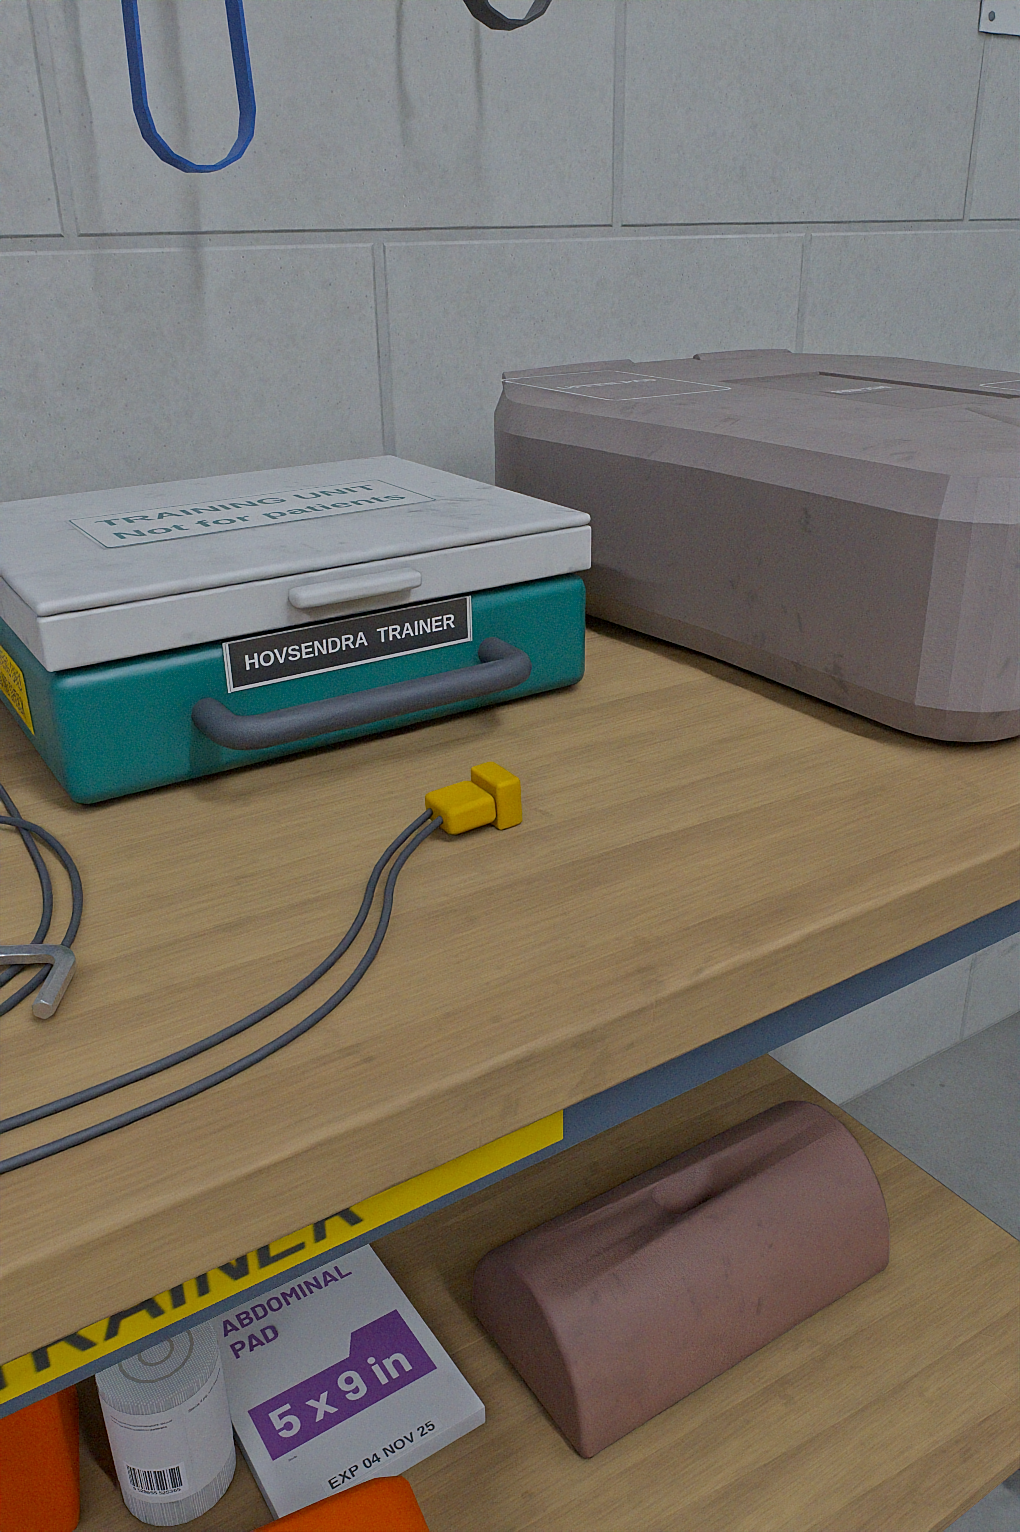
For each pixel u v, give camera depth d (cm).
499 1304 85.8
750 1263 86.1
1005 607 49.5
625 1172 104.6
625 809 48.7
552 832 47.0
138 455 76.9
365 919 40.9
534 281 88.1
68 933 40.1
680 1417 82.9
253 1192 30.8
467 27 79.2
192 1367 73.9
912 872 43.6
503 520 56.3
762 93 93.5
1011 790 49.7
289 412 81.4
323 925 40.9
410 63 77.9
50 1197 29.5
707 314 97.7
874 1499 77.3
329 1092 33.0
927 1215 99.5
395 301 82.8
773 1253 87.1
